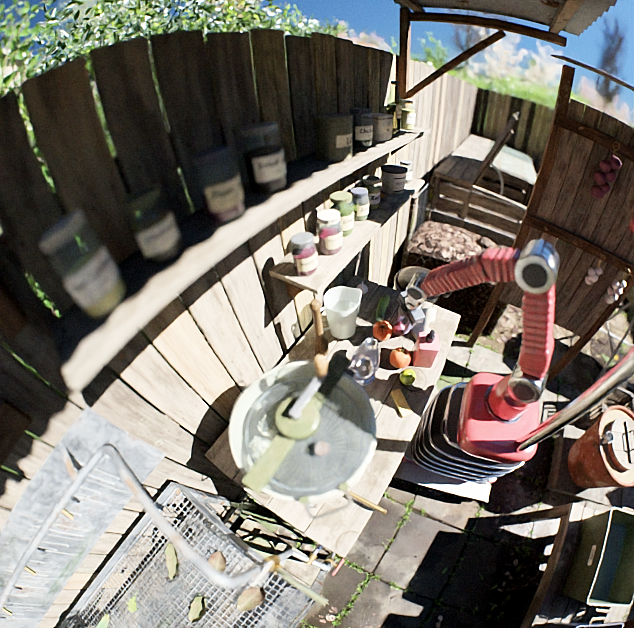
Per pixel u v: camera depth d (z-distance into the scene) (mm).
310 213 932
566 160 851
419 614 817
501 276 593
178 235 391
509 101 3152
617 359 1643
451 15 656
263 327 948
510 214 1961
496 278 609
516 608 706
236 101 479
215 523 596
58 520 309
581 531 689
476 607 779
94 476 431
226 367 839
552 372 1656
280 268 841
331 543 620
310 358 1082
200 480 883
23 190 195
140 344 520
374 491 729
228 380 869
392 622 800
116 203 364
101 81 221
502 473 939
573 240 1049
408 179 1291
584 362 1801
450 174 2074
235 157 561
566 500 1101
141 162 371
